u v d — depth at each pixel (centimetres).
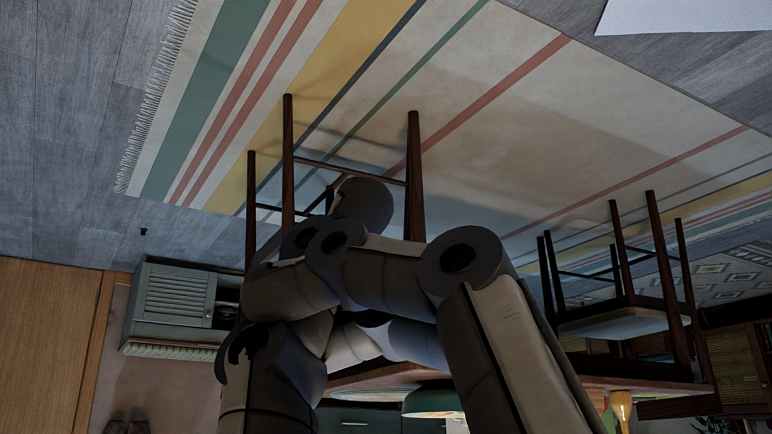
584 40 135.6
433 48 137.5
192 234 254.6
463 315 9.4
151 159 189.1
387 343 13.9
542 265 250.8
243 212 230.6
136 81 150.2
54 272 289.6
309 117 165.5
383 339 13.8
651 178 202.8
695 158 189.0
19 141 178.4
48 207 226.5
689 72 146.7
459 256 10.5
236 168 195.1
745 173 199.0
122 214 233.2
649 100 157.9
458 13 126.7
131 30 132.0
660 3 122.9
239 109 161.7
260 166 193.7
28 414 261.6
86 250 274.3
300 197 217.2
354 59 141.2
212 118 166.1
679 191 212.8
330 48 137.4
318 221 15.5
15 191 212.6
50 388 269.9
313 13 126.6
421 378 138.5
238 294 328.3
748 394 340.1
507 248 271.8
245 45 136.5
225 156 187.2
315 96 155.8
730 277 318.0
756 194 215.3
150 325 269.6
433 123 168.5
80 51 138.6
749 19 127.4
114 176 201.4
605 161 191.0
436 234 254.5
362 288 11.8
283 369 12.6
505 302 9.5
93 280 297.9
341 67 144.1
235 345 13.1
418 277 10.6
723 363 377.4
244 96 155.9
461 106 160.4
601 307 215.7
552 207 226.5
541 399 8.1
